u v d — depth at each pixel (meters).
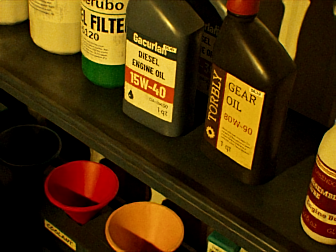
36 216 1.317
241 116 0.803
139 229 1.229
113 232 1.181
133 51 0.883
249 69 0.763
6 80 1.006
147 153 0.891
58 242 1.389
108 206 1.328
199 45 0.859
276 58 0.758
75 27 1.041
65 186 1.299
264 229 0.788
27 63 1.057
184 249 1.284
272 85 0.754
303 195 0.841
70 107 0.966
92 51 0.967
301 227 0.795
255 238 0.763
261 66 0.753
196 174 0.862
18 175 1.348
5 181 1.369
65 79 1.026
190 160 0.884
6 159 1.358
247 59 0.761
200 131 0.938
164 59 0.853
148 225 1.229
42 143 1.394
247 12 0.759
